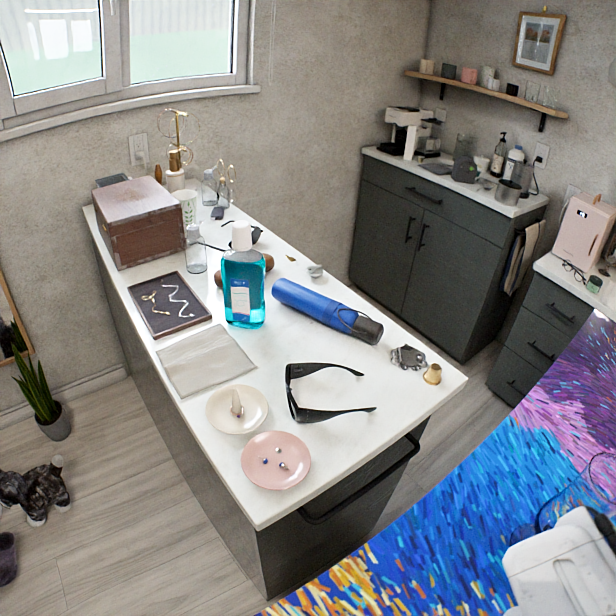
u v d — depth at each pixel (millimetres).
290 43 1372
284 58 1400
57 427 1349
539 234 1515
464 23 1538
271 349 725
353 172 1979
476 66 1610
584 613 185
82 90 1031
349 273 2404
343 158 1887
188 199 1011
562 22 1162
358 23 1483
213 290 865
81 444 1415
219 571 1081
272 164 1659
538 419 564
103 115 1112
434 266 1812
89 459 1365
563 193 1513
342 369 694
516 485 467
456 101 1797
